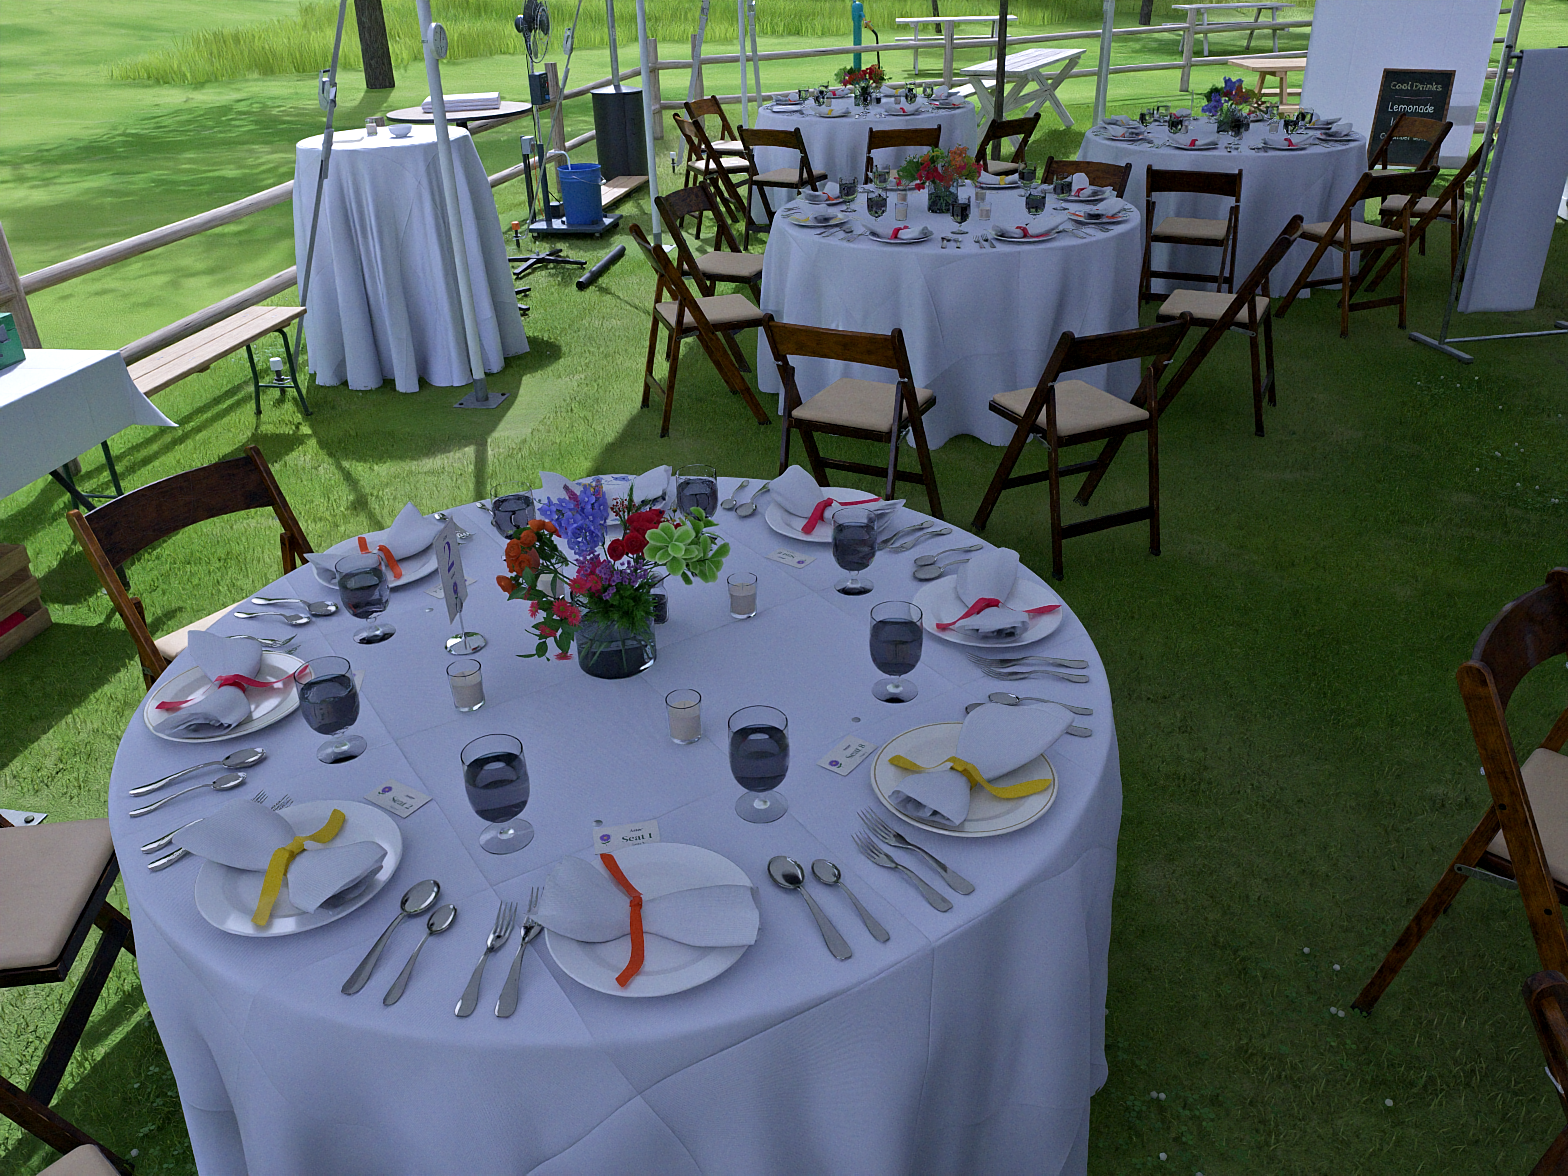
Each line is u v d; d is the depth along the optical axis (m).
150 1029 2.252
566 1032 1.269
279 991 1.331
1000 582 2.046
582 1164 1.322
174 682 1.875
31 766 3.015
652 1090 1.304
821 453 4.706
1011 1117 1.659
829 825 1.555
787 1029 1.309
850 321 4.661
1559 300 6.323
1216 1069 2.100
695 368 5.682
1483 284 5.472
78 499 3.715
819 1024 1.322
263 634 2.043
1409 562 3.753
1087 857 1.625
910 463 4.588
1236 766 2.847
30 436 3.354
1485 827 1.889
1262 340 5.833
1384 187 5.533
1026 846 1.506
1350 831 2.618
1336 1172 1.914
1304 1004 2.221
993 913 1.425
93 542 2.478
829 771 1.656
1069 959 1.550
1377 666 3.231
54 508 4.436
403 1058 1.291
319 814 1.576
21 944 1.815
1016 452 3.734
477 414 5.234
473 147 5.511
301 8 23.160
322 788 1.656
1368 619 3.452
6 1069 2.175
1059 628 1.977
